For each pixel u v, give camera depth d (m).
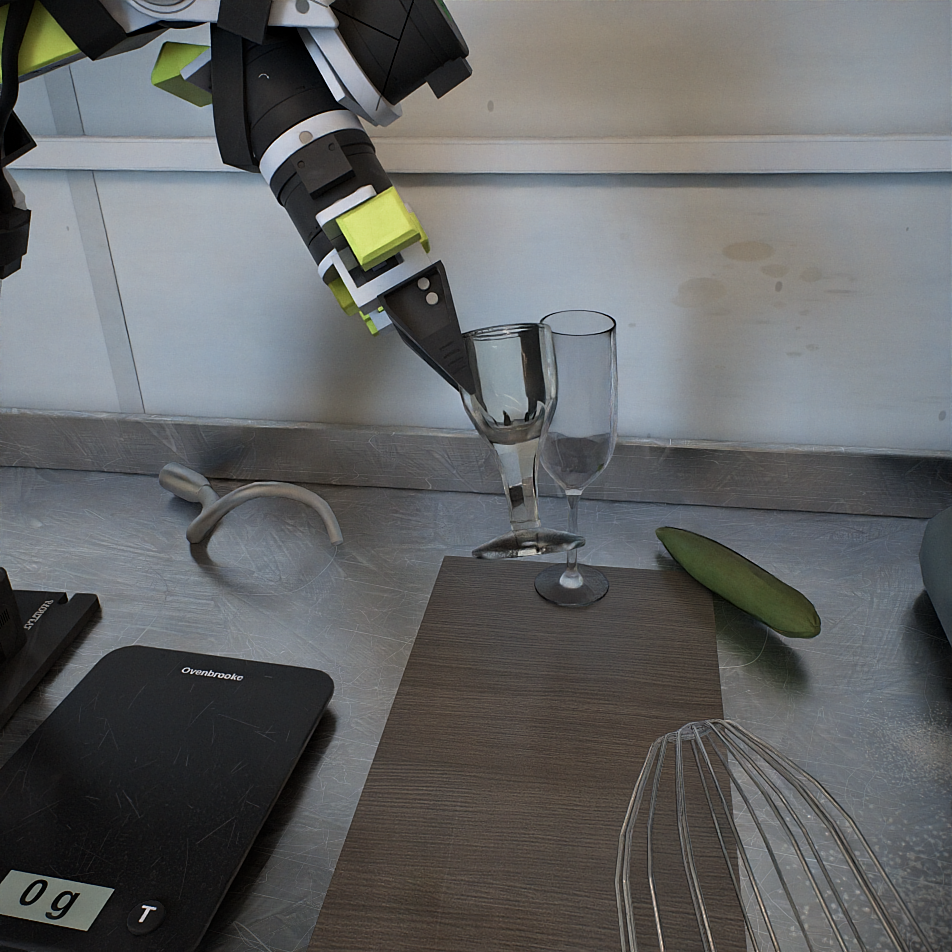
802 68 0.692
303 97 0.466
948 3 0.660
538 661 0.668
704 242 0.760
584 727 0.609
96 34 0.444
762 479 0.831
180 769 0.565
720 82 0.704
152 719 0.603
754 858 0.521
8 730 0.625
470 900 0.500
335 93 0.457
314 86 0.469
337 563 0.787
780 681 0.645
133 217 0.829
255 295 0.844
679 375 0.815
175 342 0.880
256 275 0.835
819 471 0.819
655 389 0.825
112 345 0.890
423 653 0.679
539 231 0.777
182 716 0.605
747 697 0.632
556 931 0.483
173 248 0.836
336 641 0.696
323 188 0.458
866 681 0.644
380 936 0.483
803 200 0.733
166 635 0.709
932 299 0.752
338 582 0.763
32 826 0.532
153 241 0.836
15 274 0.873
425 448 0.871
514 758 0.587
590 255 0.779
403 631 0.704
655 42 0.699
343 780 0.577
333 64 0.450
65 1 0.434
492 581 0.756
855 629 0.693
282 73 0.465
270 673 0.639
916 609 0.712
